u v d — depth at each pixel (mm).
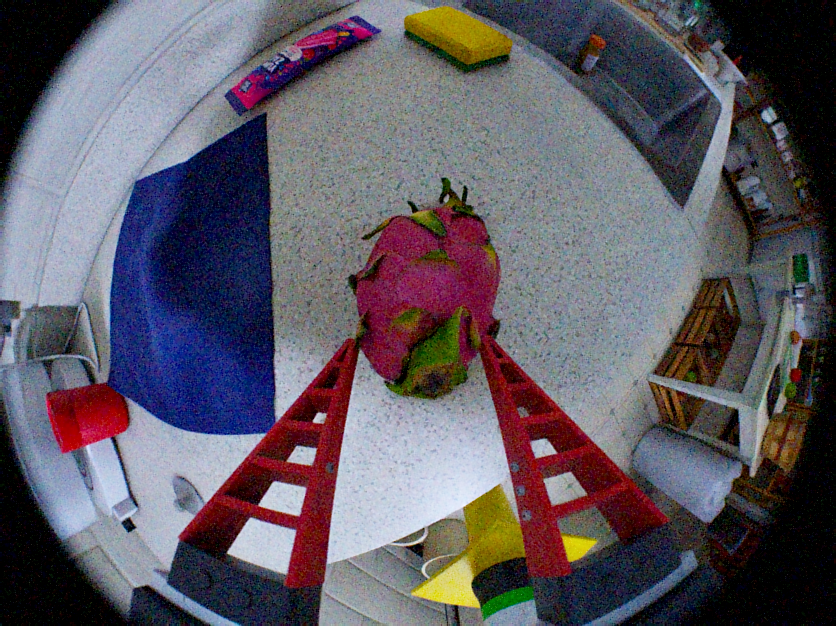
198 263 176
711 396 519
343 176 177
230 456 173
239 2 107
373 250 112
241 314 174
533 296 166
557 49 372
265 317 173
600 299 163
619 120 165
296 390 172
